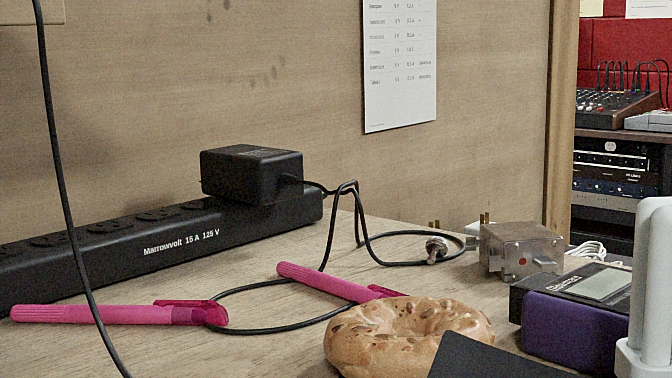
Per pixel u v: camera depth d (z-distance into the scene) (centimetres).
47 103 38.2
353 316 40.5
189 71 69.4
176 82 68.5
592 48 302.6
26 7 41.7
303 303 50.3
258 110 76.2
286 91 78.7
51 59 59.6
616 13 293.8
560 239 53.2
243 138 75.2
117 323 47.3
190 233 58.6
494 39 106.8
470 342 35.5
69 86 61.0
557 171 125.0
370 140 89.7
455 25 99.4
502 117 111.2
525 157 117.9
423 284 53.3
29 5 41.8
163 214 59.1
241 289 52.7
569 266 56.2
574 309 39.1
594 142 240.2
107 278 53.7
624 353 32.8
